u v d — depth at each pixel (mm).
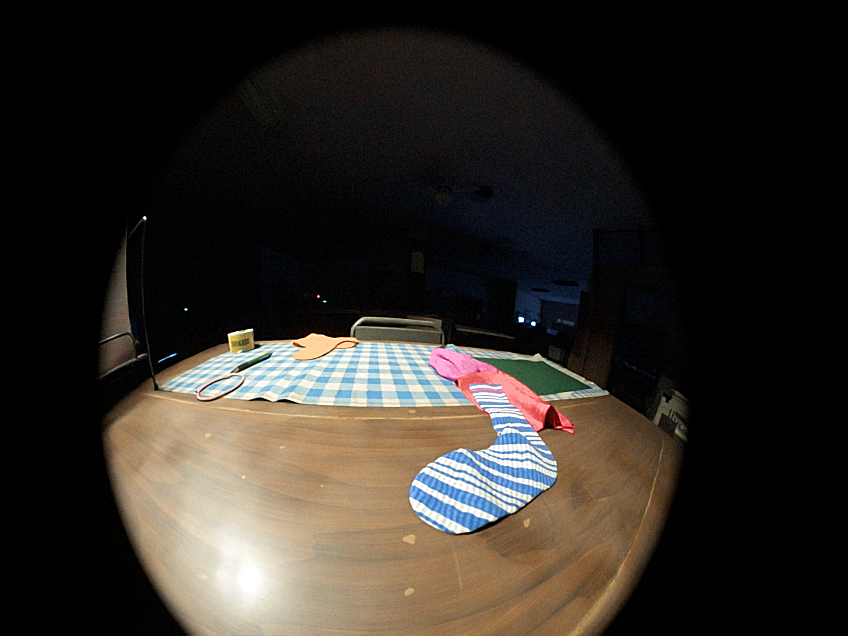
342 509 105
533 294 9521
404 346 568
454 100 749
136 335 1470
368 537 90
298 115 840
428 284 9277
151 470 57
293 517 92
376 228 2377
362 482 128
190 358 358
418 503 110
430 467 141
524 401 221
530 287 8070
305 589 56
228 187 1477
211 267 4314
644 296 1618
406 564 77
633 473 81
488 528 93
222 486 90
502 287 9552
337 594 59
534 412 202
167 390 176
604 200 824
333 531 90
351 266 8524
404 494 121
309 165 1782
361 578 68
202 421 144
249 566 55
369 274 2596
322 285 8650
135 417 85
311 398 232
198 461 97
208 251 3450
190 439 113
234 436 141
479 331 2280
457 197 2653
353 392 260
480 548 82
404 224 4323
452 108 856
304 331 6231
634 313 2117
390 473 138
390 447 166
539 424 196
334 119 1040
